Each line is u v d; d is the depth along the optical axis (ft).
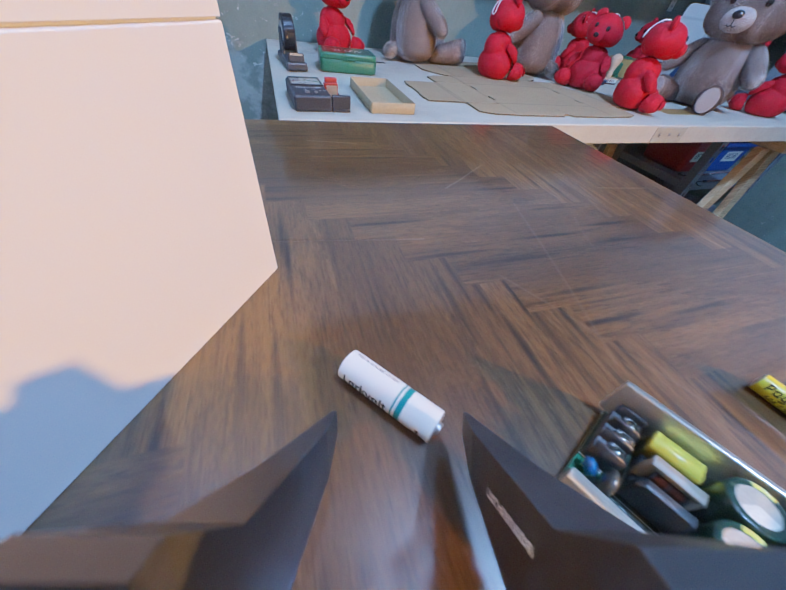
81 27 0.252
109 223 0.312
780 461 0.462
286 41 2.116
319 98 1.496
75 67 0.255
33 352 0.283
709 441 0.385
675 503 0.346
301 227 0.750
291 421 0.426
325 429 0.332
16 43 0.222
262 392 0.450
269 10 2.818
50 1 0.232
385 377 0.436
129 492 0.352
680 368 0.566
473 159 1.184
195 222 0.410
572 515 0.209
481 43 3.514
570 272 0.738
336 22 2.567
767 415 0.516
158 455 0.381
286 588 0.257
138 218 0.338
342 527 0.350
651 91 2.178
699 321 0.663
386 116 1.608
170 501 0.350
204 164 0.398
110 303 0.335
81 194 0.283
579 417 0.476
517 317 0.613
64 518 0.331
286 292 0.594
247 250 0.529
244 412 0.427
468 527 0.363
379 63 2.626
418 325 0.571
